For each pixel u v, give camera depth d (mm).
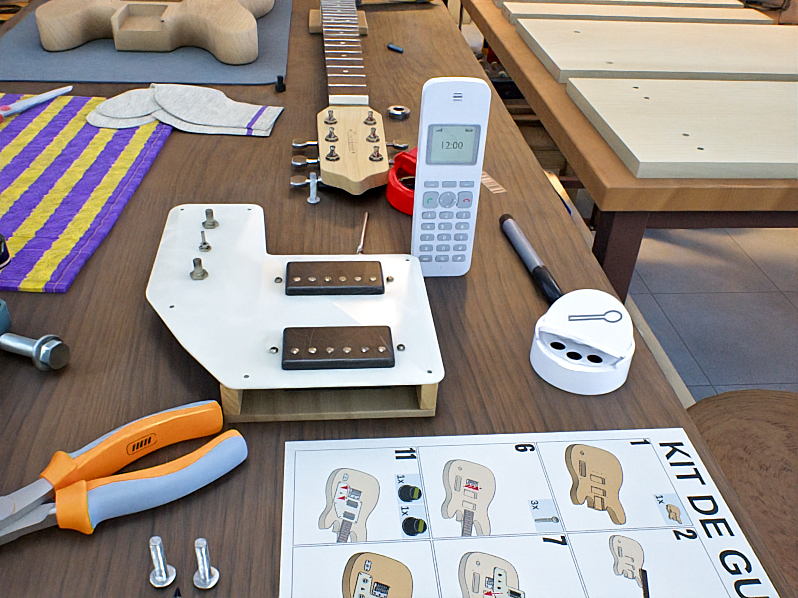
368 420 453
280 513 392
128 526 381
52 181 683
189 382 473
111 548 370
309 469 417
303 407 451
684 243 2397
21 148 739
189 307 485
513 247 633
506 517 396
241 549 373
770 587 369
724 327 2023
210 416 426
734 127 843
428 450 434
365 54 1063
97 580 355
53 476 379
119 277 567
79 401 454
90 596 348
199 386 470
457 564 371
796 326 2043
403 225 655
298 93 918
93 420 441
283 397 457
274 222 649
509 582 364
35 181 682
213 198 680
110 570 359
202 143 780
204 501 396
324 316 484
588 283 592
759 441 725
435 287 577
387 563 369
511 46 1133
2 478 402
